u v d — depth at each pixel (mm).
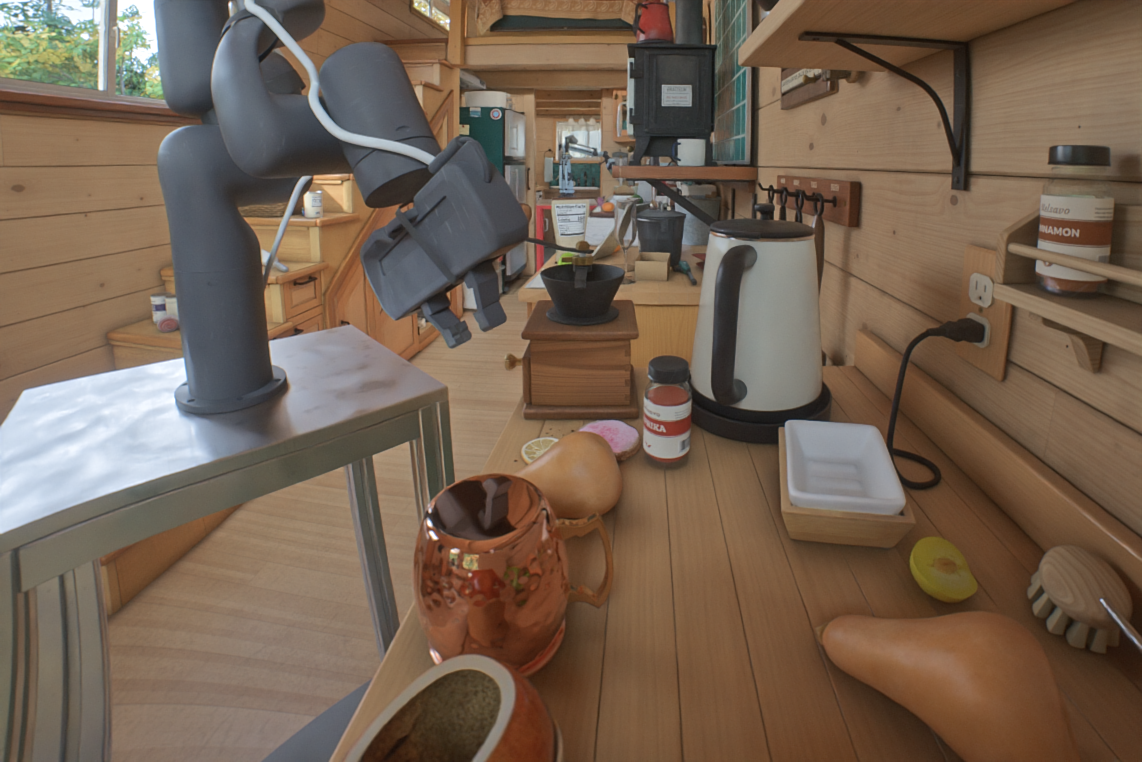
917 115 553
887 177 630
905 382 527
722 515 373
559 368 532
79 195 1355
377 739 144
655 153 1631
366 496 751
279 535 1300
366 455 487
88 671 464
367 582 759
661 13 1579
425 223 369
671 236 1461
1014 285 314
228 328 467
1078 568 234
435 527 232
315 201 1968
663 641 255
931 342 513
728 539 345
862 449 409
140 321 1574
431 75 3187
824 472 392
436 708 168
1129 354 266
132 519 320
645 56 1562
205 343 454
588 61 3388
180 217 441
